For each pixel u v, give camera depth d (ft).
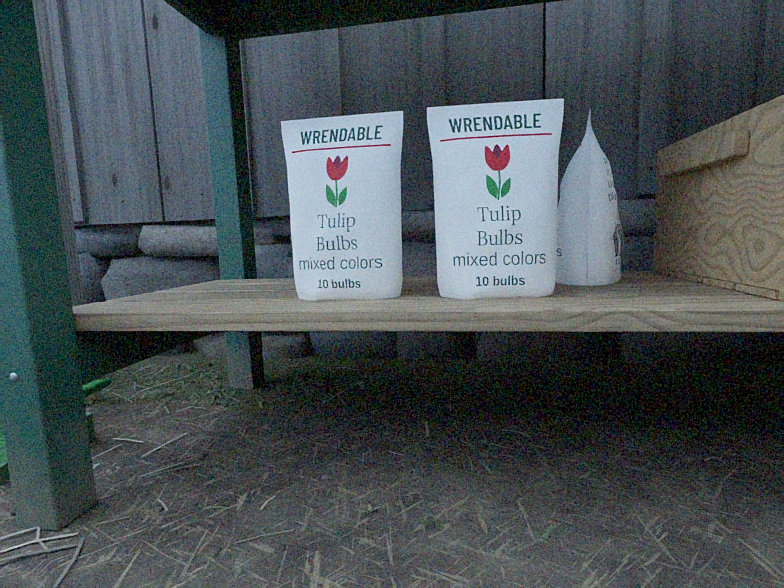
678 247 2.130
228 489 1.880
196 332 2.562
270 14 2.805
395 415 2.591
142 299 2.085
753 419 2.367
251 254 3.110
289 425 2.505
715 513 1.609
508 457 2.062
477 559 1.425
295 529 1.605
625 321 1.383
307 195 1.799
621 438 2.208
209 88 2.879
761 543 1.450
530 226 1.651
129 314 1.684
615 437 2.220
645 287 1.870
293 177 1.842
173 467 2.082
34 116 1.570
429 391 2.968
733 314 1.328
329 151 1.814
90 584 1.378
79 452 1.731
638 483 1.815
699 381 2.971
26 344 1.551
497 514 1.648
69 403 1.691
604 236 1.942
